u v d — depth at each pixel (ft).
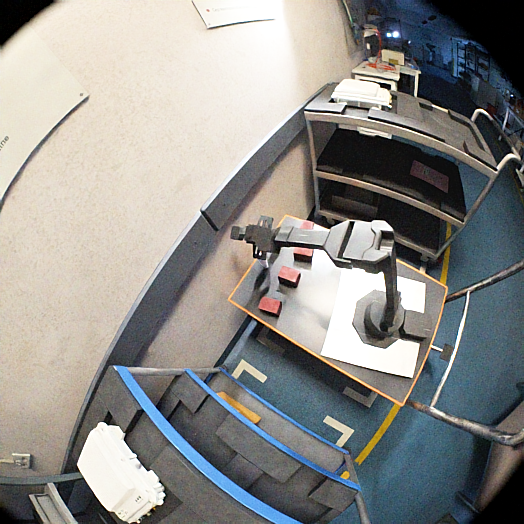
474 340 2.124
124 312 1.630
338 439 2.638
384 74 2.397
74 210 0.953
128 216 1.312
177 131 1.260
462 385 1.934
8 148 0.382
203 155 1.575
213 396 2.148
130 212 1.311
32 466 0.715
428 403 2.192
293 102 2.097
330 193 4.040
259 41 1.130
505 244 2.108
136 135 1.039
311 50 1.676
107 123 0.833
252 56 1.231
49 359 1.070
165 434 1.076
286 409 3.234
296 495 1.322
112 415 1.211
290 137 2.336
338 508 1.010
